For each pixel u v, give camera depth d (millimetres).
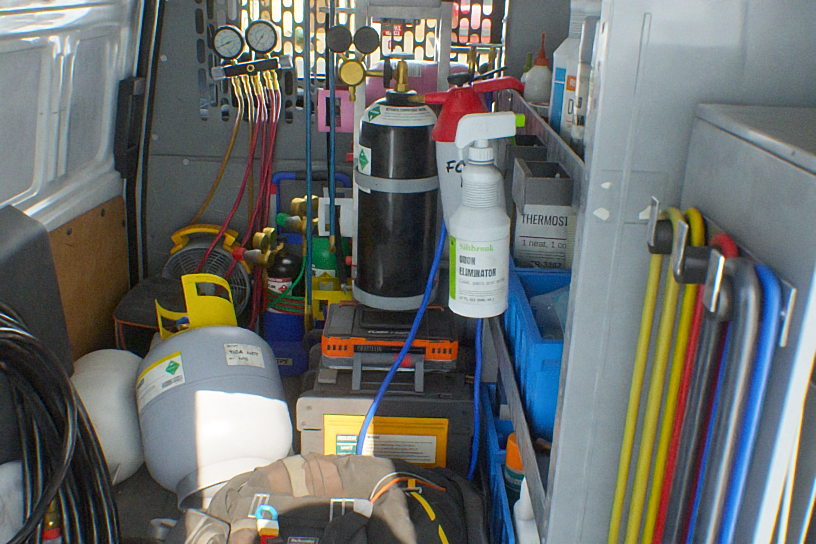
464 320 2054
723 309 566
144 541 1524
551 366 1181
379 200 1691
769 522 594
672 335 725
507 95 1482
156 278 2172
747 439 586
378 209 1699
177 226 2347
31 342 1217
